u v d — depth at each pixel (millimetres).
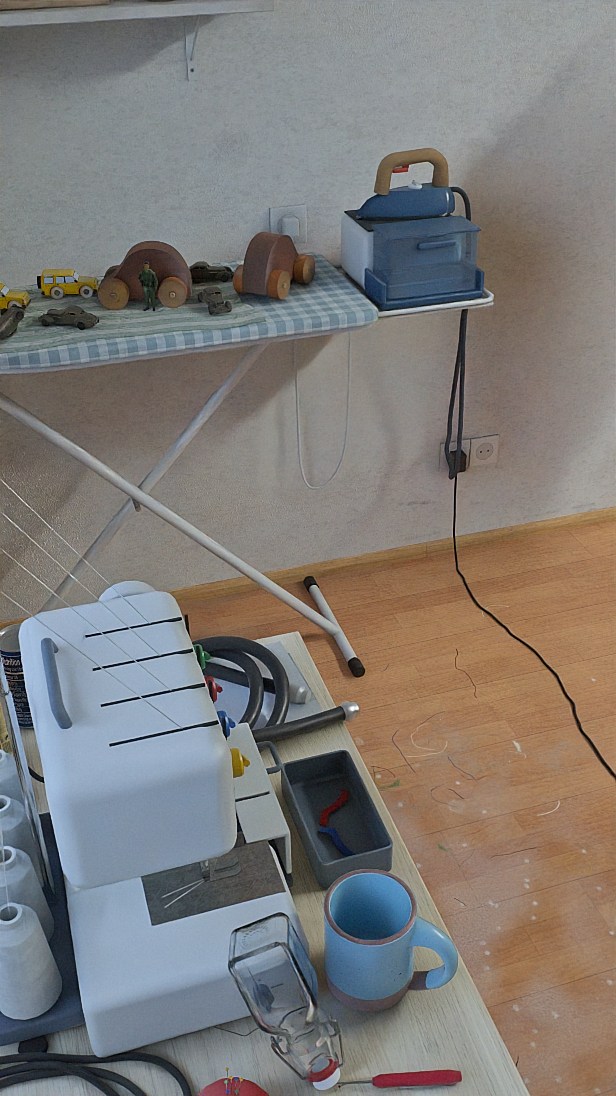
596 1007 1788
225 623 2706
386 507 2833
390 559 2911
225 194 2274
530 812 2156
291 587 2833
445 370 2667
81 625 993
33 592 2644
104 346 1917
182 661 947
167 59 2101
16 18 1811
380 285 2093
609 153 2492
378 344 2572
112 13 1851
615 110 2440
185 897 975
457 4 2212
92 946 932
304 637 2652
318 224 2371
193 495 2637
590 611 2721
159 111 2147
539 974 1843
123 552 2662
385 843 1102
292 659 1395
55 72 2053
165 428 2519
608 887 1996
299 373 2549
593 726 2364
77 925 952
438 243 2062
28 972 900
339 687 2490
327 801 1181
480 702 2438
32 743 1271
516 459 2880
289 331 2003
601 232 2595
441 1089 905
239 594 2811
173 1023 925
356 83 2235
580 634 2642
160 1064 923
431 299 2130
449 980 945
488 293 2173
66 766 839
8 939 883
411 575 2871
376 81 2245
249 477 2658
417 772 2256
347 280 2191
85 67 2065
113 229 2242
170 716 885
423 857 2064
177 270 2050
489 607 2743
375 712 2416
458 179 2414
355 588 2824
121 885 987
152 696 907
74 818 834
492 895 1986
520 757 2287
